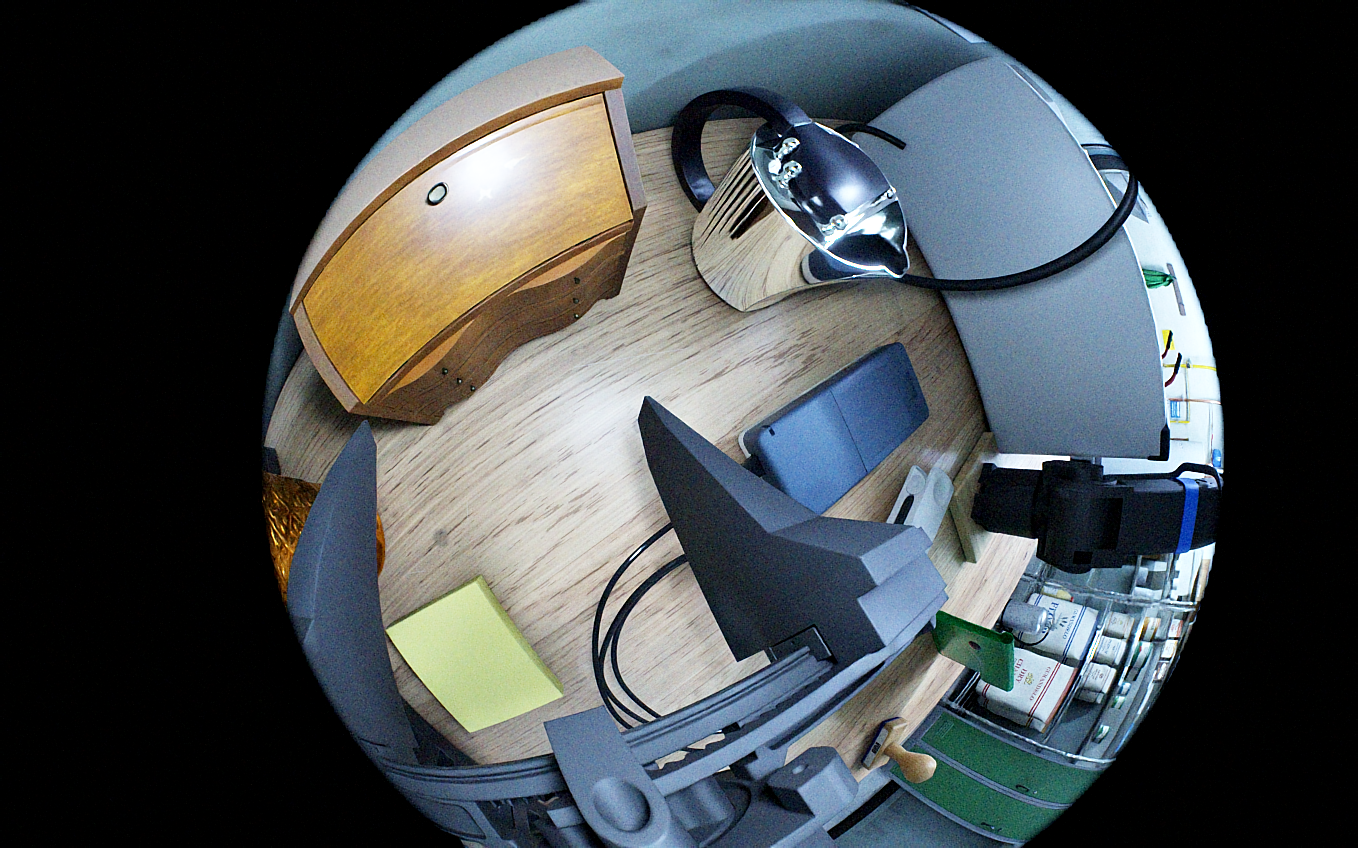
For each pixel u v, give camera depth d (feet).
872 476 0.765
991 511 0.840
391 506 0.372
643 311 0.546
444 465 0.418
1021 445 0.888
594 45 0.207
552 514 0.496
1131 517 0.448
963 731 4.404
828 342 0.704
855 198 0.361
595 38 0.189
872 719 0.838
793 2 0.183
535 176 0.207
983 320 0.790
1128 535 0.444
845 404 0.595
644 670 0.559
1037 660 4.579
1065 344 0.610
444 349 0.259
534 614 0.480
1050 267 0.373
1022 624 4.976
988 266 0.681
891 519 0.739
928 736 4.772
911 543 0.217
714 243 0.476
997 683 0.697
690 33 0.257
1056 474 0.689
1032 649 5.330
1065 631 4.560
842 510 0.730
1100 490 0.506
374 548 0.168
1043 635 4.931
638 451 0.552
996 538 1.072
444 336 0.250
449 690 0.370
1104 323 0.478
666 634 0.577
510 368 0.461
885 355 0.633
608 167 0.246
